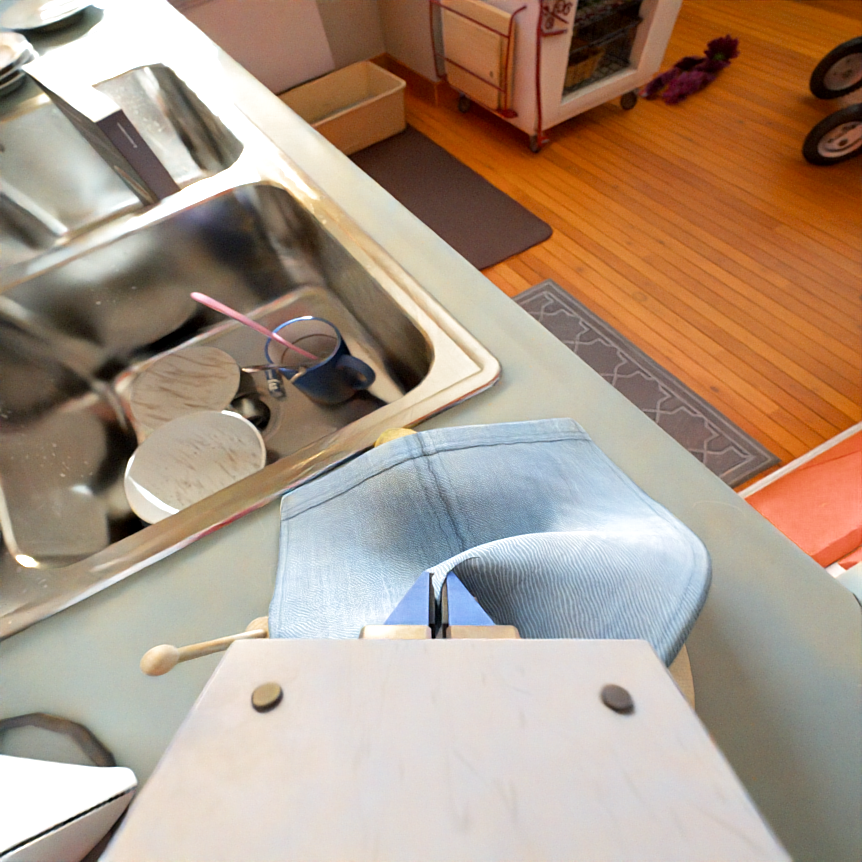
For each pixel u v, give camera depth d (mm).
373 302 412
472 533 242
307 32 1708
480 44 1415
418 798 69
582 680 90
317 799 69
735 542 244
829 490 613
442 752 76
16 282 425
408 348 406
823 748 201
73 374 506
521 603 158
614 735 78
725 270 1320
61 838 186
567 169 1605
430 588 150
